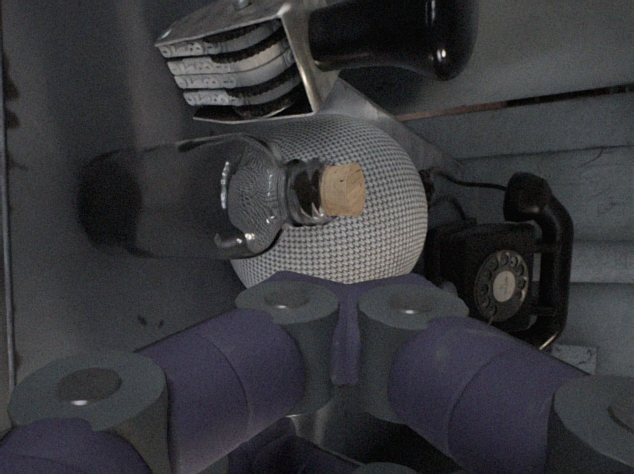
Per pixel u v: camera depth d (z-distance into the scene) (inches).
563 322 25.30
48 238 7.47
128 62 8.42
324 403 4.07
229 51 8.03
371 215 8.89
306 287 4.16
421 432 3.52
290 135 9.36
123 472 2.54
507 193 24.58
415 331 3.53
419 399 3.38
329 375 4.01
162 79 9.07
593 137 31.87
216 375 3.23
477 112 35.07
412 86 30.78
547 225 24.60
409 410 3.50
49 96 7.31
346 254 9.00
